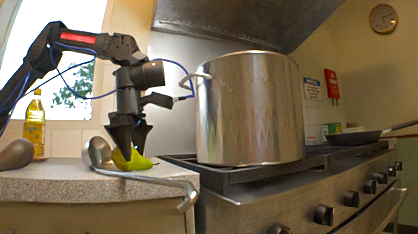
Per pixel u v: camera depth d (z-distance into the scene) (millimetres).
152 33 989
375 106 1413
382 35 1282
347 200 357
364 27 1442
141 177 263
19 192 214
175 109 989
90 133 797
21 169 301
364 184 419
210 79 387
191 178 343
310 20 1116
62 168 378
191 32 1045
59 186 248
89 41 389
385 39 1261
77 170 363
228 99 369
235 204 260
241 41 1188
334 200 350
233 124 359
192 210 374
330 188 347
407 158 1107
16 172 259
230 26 1171
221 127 372
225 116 369
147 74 390
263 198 272
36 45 354
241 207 254
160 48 998
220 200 301
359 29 1496
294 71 399
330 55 1753
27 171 287
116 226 308
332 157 431
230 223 269
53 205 266
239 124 355
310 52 1584
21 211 235
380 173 468
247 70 362
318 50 1656
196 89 449
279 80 364
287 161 347
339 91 1720
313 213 316
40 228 245
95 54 385
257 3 1324
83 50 368
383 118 1339
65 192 250
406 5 998
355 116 1612
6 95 343
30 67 354
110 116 317
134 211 327
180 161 524
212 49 1134
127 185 295
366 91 1496
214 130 382
